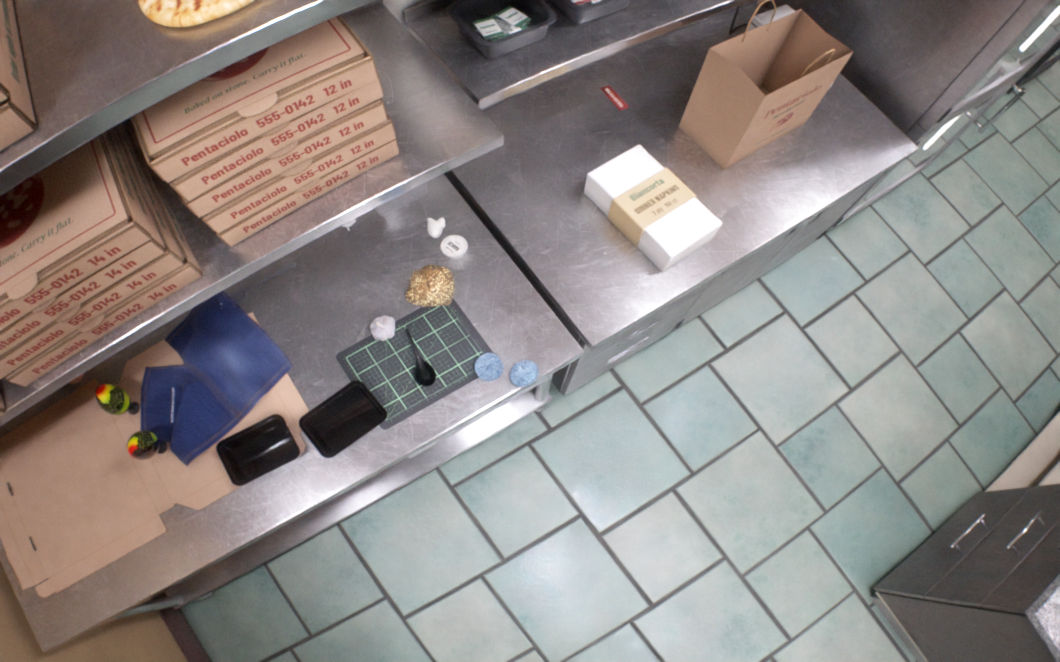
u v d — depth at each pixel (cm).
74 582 116.9
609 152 159.4
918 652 190.4
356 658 193.3
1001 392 233.3
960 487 219.0
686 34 176.2
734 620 201.5
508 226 151.0
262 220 92.0
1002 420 229.0
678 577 206.8
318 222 94.6
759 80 166.1
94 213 71.7
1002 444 225.4
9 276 68.3
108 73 53.7
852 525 213.8
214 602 197.0
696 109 152.2
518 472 218.3
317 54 74.7
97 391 120.0
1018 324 244.8
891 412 229.4
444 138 100.6
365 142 90.4
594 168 157.5
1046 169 277.3
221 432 130.8
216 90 72.5
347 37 75.8
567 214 152.6
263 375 135.7
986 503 193.6
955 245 257.1
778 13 163.4
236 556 181.7
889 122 168.3
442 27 119.9
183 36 55.3
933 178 269.6
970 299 247.9
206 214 85.1
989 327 243.7
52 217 71.4
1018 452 224.3
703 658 196.7
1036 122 289.2
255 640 193.2
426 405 135.2
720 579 206.7
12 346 74.8
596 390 229.5
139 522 122.9
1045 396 233.2
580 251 149.3
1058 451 212.6
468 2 114.9
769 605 203.5
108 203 72.2
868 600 203.9
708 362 234.8
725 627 200.6
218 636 192.7
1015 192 270.3
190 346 136.4
